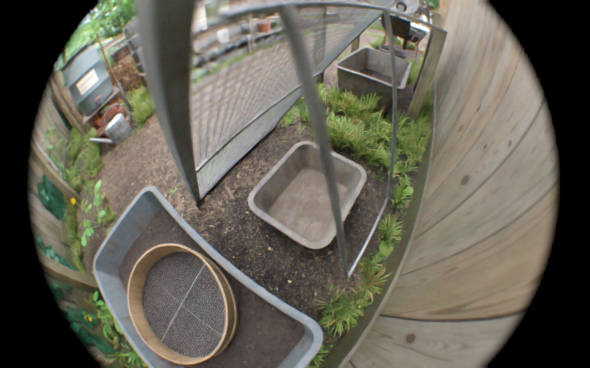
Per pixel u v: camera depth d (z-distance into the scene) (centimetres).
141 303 39.4
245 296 46.2
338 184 84.1
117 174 94.4
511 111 16.3
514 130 15.4
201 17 127.2
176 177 90.2
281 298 59.4
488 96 26.6
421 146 86.7
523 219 10.2
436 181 54.6
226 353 35.0
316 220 75.2
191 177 37.7
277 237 72.4
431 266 31.5
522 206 11.2
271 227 75.0
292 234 60.6
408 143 92.2
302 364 27.5
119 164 99.7
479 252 17.9
